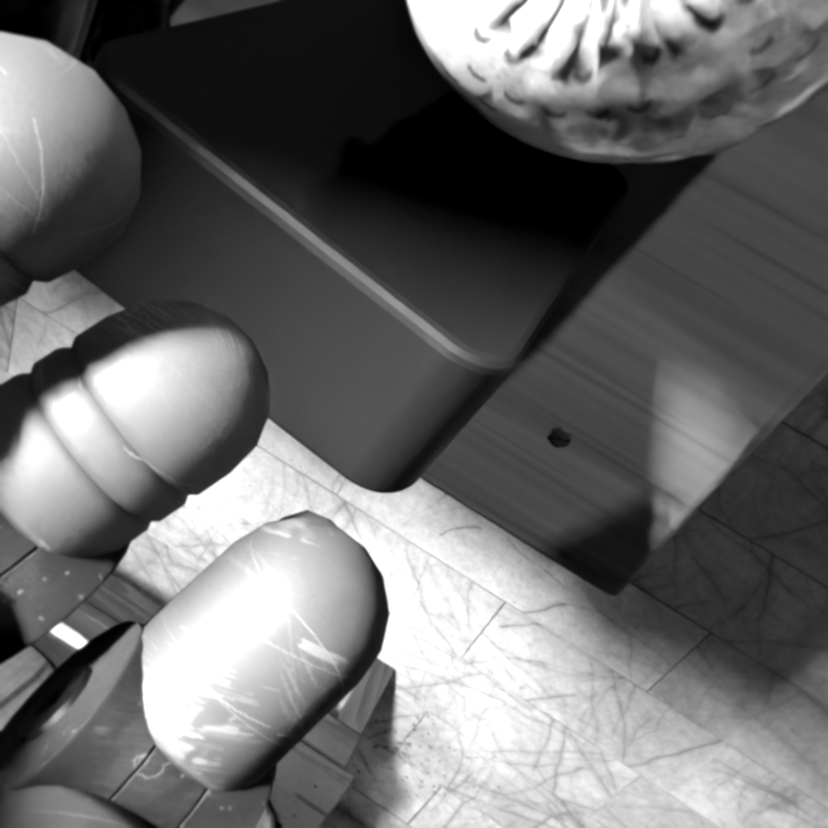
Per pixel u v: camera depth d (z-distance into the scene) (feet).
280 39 0.590
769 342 0.804
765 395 0.831
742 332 0.808
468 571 4.726
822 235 0.743
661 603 4.345
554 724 5.074
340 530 0.269
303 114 0.541
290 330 0.499
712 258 0.785
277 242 0.472
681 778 4.901
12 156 0.193
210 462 0.249
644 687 4.668
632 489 0.938
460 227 0.553
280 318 0.497
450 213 0.558
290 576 0.246
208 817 0.243
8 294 0.214
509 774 5.451
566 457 0.949
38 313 4.954
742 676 4.384
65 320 4.906
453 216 0.558
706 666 4.438
